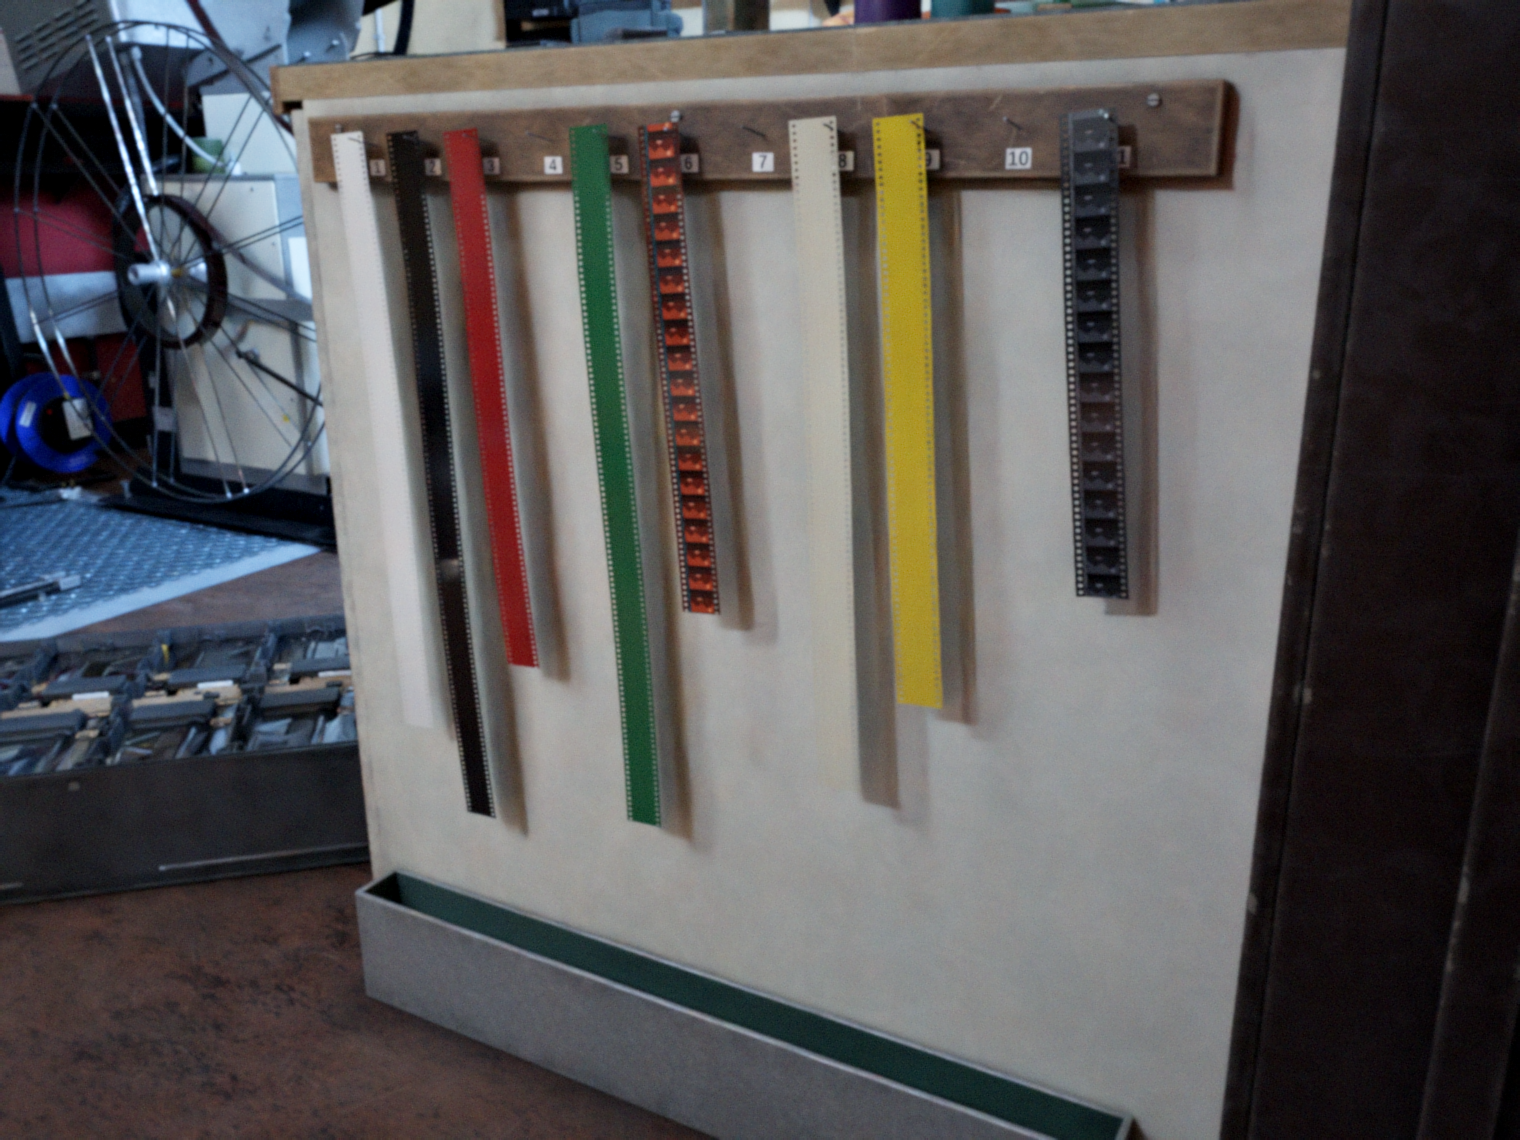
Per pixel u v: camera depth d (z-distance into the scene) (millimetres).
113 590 2600
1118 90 771
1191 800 880
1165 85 758
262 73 3007
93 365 3819
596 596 1098
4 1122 1139
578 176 955
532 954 1173
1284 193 756
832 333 890
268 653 1864
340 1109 1152
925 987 1032
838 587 934
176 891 1508
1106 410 805
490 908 1261
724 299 961
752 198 928
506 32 4484
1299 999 627
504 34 4533
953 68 833
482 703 1201
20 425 3388
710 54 915
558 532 1101
